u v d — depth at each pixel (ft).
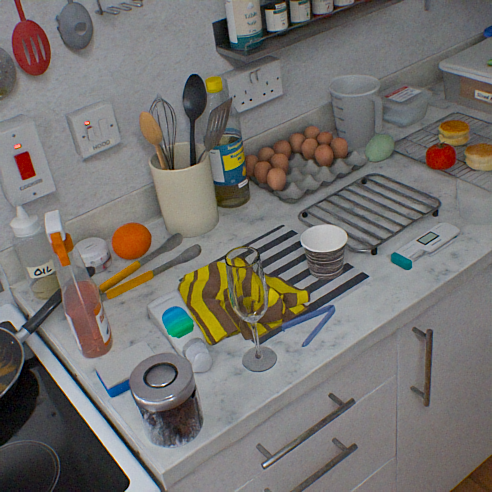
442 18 6.054
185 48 4.598
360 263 4.276
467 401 5.106
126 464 3.323
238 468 3.654
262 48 4.576
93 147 4.358
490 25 6.514
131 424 3.439
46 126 4.228
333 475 4.323
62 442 3.493
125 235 4.456
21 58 3.840
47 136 4.260
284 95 5.304
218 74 4.848
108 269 4.559
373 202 4.734
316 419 3.926
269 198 5.042
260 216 4.858
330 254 4.042
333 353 3.669
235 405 3.457
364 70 5.727
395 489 4.975
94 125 4.300
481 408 5.322
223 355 3.760
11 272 4.469
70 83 4.208
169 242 4.602
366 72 5.752
